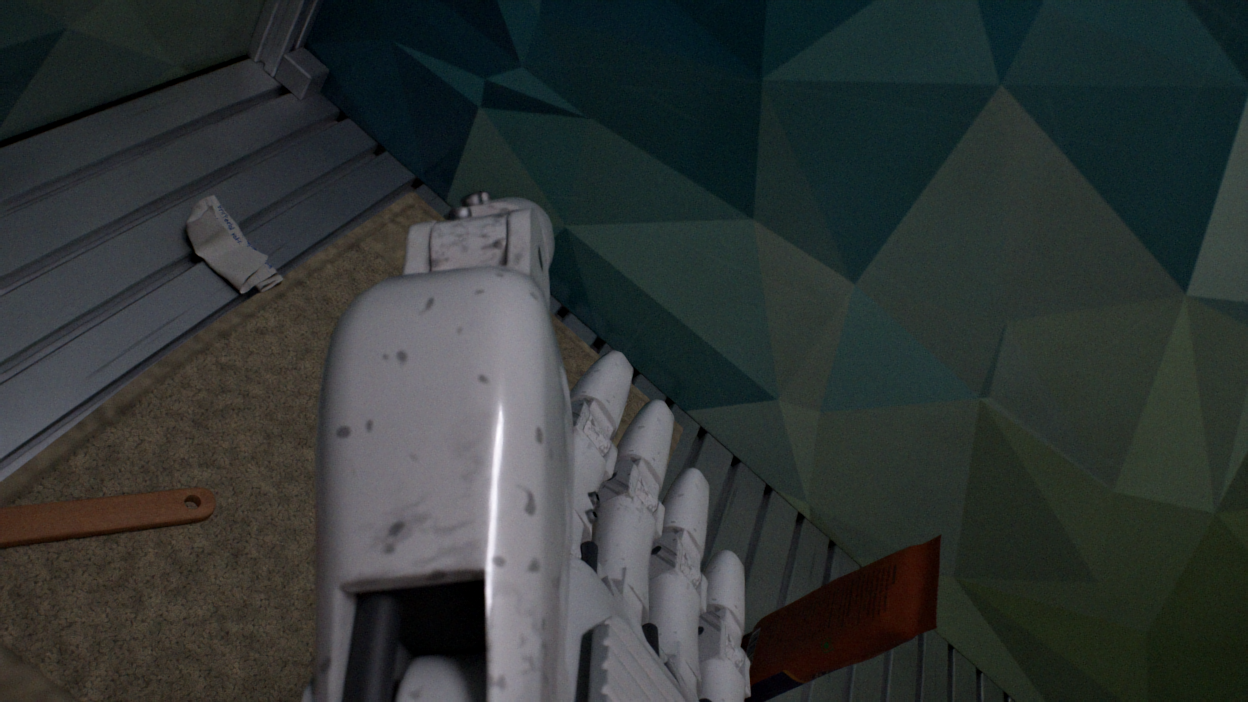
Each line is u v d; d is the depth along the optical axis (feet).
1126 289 1.764
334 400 0.198
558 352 0.252
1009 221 1.773
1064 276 1.797
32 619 1.155
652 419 0.663
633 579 0.476
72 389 1.384
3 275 1.418
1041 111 1.627
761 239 2.009
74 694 1.136
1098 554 2.181
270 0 1.999
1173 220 1.651
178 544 1.339
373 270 1.953
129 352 1.484
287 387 1.633
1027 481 2.131
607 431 0.576
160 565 1.304
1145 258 1.713
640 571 0.495
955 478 2.206
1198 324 1.749
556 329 2.243
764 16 1.713
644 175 2.022
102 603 1.222
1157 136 1.576
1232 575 2.070
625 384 0.633
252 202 1.860
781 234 1.983
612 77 1.907
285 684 1.319
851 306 2.026
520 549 0.183
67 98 1.637
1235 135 1.526
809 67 1.740
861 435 2.236
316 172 2.039
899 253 1.904
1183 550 2.080
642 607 0.469
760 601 2.146
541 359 0.212
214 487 1.430
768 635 1.828
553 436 0.215
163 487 1.376
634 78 1.890
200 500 1.375
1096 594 2.259
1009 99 1.636
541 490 0.195
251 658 1.310
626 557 0.492
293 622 1.383
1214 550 2.048
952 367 2.022
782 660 1.707
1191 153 1.571
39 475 1.266
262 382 1.605
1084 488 2.082
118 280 1.550
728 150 1.909
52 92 1.584
